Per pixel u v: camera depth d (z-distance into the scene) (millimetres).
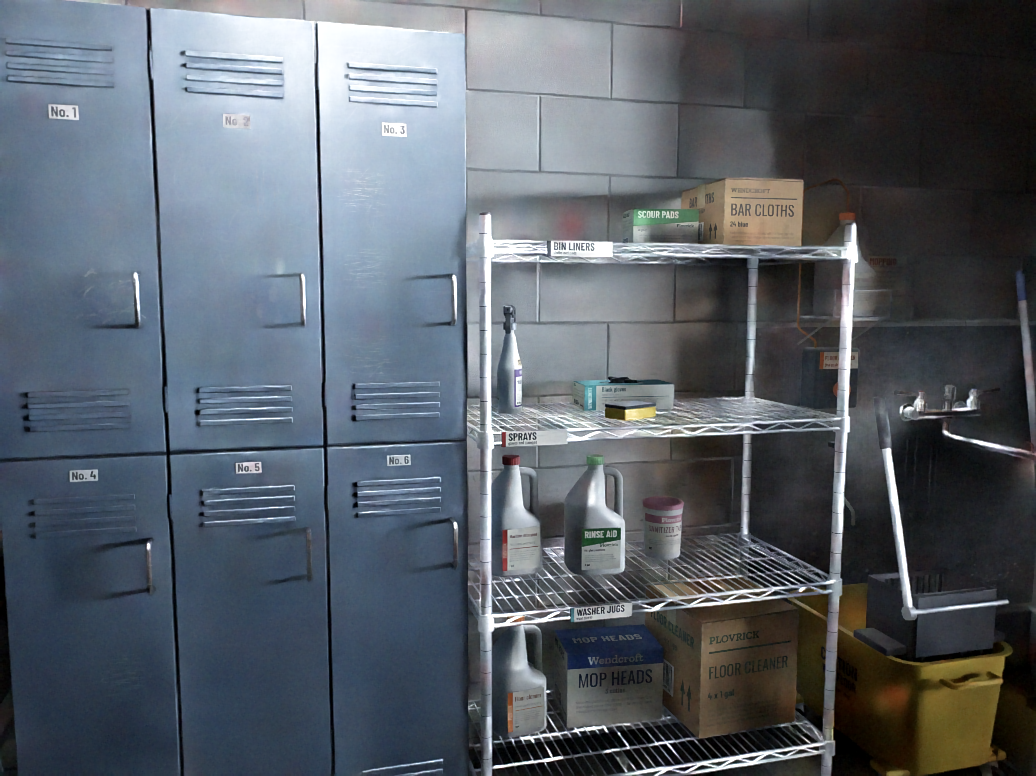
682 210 2163
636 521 2510
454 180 1794
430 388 1829
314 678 1830
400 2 2177
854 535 2715
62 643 1689
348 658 1845
